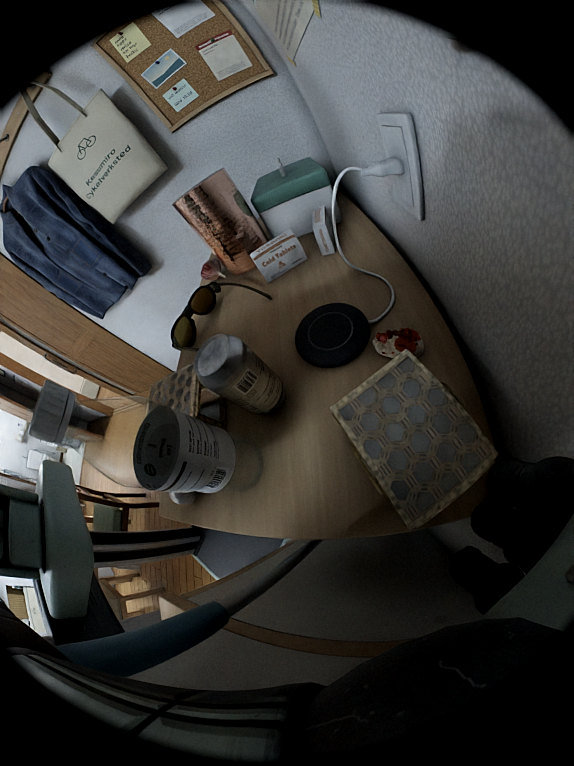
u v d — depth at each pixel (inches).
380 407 5.51
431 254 7.36
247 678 2.42
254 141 13.78
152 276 28.22
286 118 11.54
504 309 3.91
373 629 4.35
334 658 3.18
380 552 13.04
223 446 6.89
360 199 13.82
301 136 13.34
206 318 15.92
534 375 3.13
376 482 4.85
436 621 3.43
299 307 11.81
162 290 30.99
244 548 28.36
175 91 7.14
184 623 2.97
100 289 25.36
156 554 23.64
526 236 2.07
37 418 2.48
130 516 56.20
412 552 11.18
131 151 10.61
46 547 6.35
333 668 2.70
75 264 20.14
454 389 6.47
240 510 8.31
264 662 3.23
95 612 7.14
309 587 9.21
